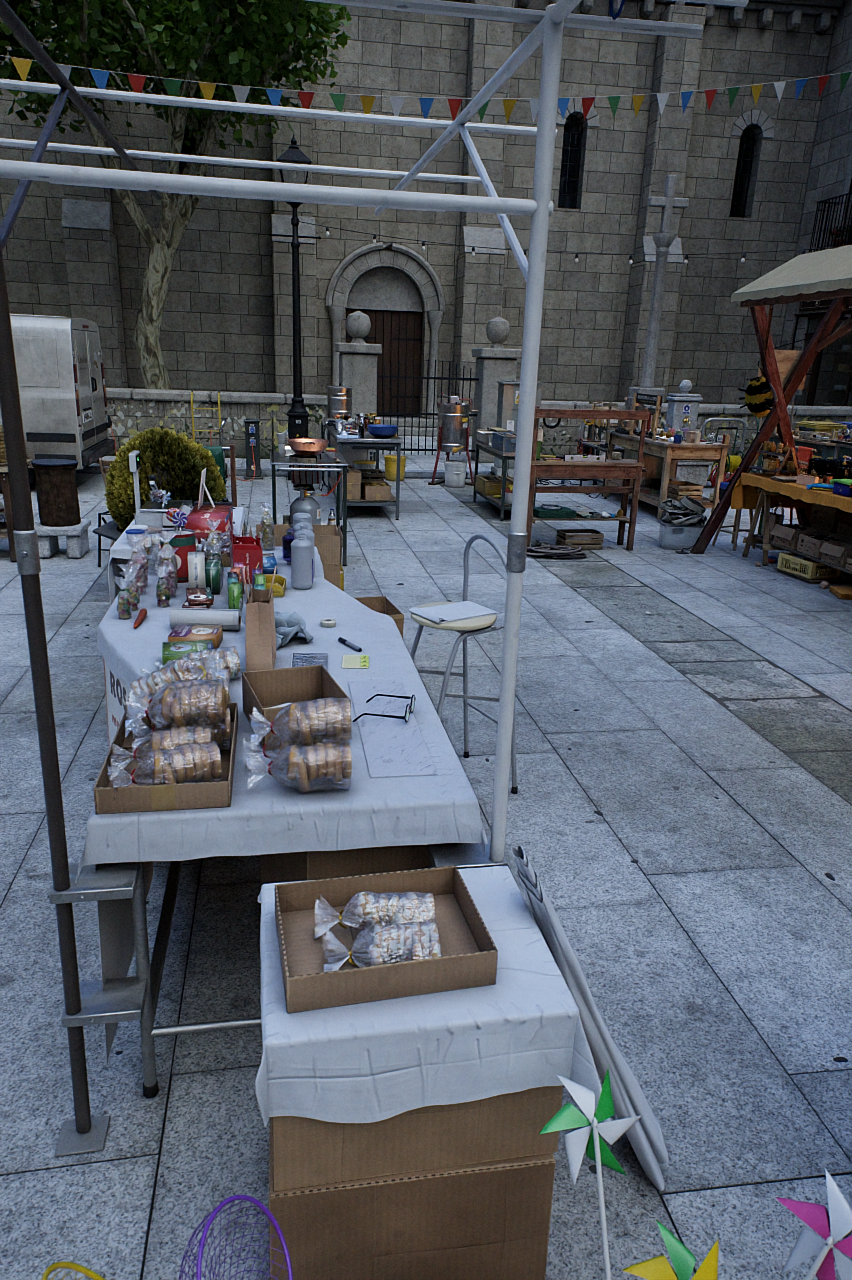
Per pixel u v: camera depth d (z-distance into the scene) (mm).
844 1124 2092
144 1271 1711
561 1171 1938
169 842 1825
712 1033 2347
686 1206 1874
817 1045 2325
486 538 3355
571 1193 1890
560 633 5726
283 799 1901
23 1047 2229
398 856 2080
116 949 2100
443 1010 1473
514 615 1767
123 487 5909
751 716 4472
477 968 1517
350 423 10697
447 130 2278
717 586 7090
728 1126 2070
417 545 8264
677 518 8352
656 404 9892
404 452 14197
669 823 3400
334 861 2028
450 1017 1458
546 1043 1495
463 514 9996
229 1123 2027
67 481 7140
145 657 2752
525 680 4859
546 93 1491
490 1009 1479
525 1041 1483
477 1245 1607
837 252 7050
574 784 3681
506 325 13710
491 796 3555
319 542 4471
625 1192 1898
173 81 11056
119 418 13160
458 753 3930
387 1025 1437
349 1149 1503
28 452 10081
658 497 10106
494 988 1528
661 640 5657
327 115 2288
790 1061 2268
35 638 1627
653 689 4794
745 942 2719
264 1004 1476
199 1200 1849
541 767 3824
